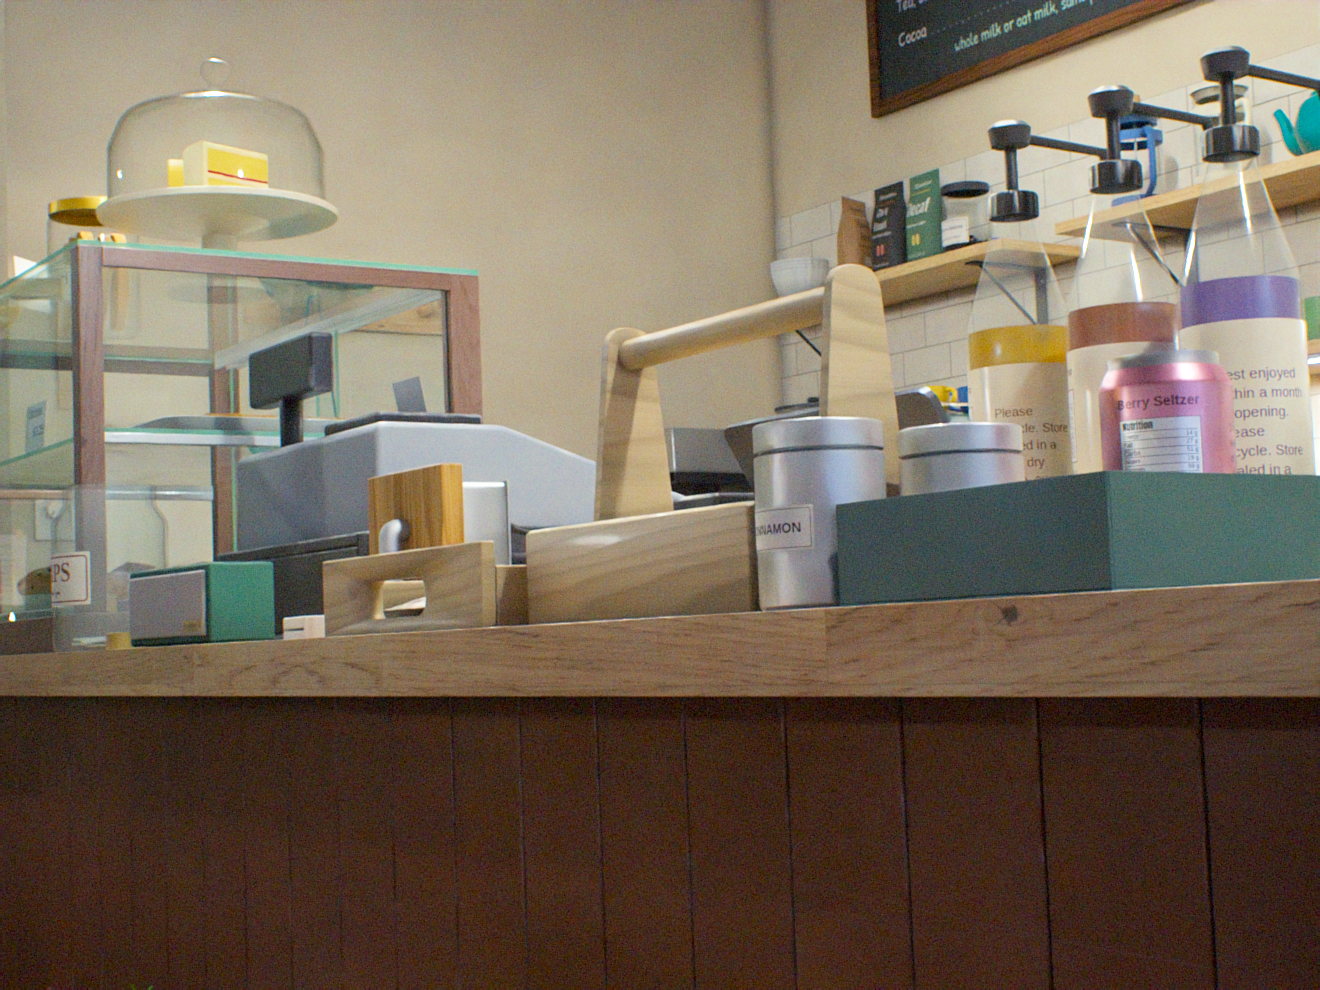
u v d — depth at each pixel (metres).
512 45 4.447
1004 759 0.979
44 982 2.267
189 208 2.329
